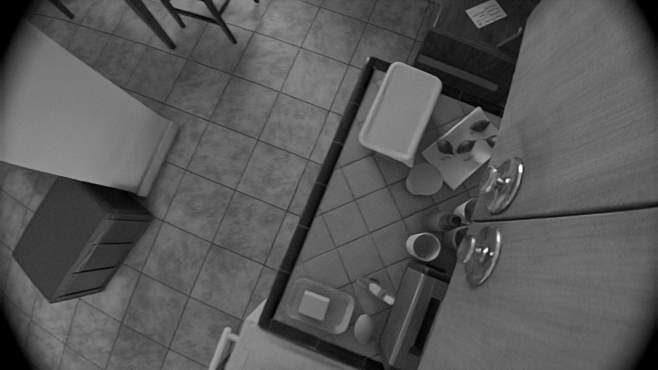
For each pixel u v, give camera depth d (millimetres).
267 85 1974
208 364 1712
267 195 1864
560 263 267
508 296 327
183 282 1785
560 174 317
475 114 961
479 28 1116
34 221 1418
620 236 210
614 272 203
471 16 1123
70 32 2056
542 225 317
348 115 977
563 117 346
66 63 1036
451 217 743
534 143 396
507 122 509
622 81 258
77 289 1523
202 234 1828
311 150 1907
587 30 343
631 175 218
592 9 340
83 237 1407
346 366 870
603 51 300
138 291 1774
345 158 962
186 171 1888
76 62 1078
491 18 1122
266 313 885
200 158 1900
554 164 334
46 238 1405
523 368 256
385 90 882
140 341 1728
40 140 1046
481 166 957
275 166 1892
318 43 2019
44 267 1382
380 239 923
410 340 705
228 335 974
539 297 277
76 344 1717
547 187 333
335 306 887
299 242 916
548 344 240
